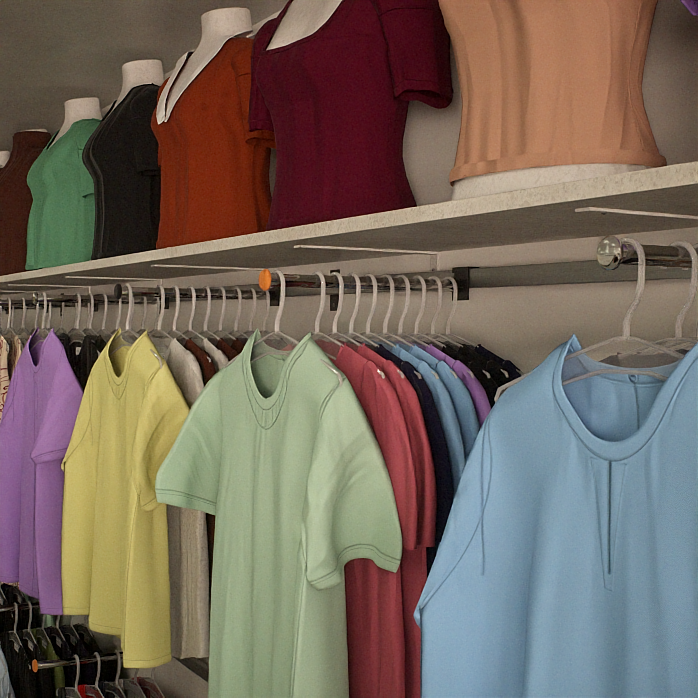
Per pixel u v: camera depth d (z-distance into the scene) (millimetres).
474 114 1418
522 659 1157
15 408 2976
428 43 1726
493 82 1388
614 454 1005
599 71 1309
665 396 948
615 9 1297
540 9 1313
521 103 1350
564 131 1315
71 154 3144
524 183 1349
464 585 1188
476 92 1415
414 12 1722
